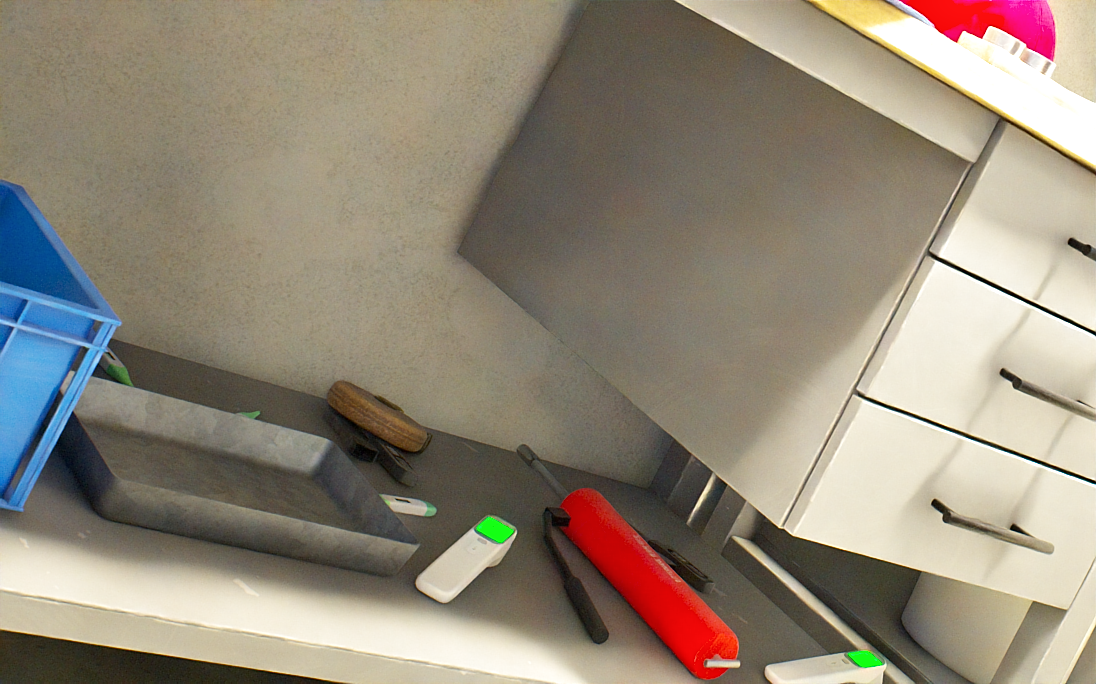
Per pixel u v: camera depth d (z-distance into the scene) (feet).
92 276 5.993
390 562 5.175
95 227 5.947
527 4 6.746
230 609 4.470
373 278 6.691
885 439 5.277
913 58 4.732
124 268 6.056
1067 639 6.208
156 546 4.598
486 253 6.623
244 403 6.057
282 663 4.500
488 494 6.500
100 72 5.797
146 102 5.926
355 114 6.432
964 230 5.211
